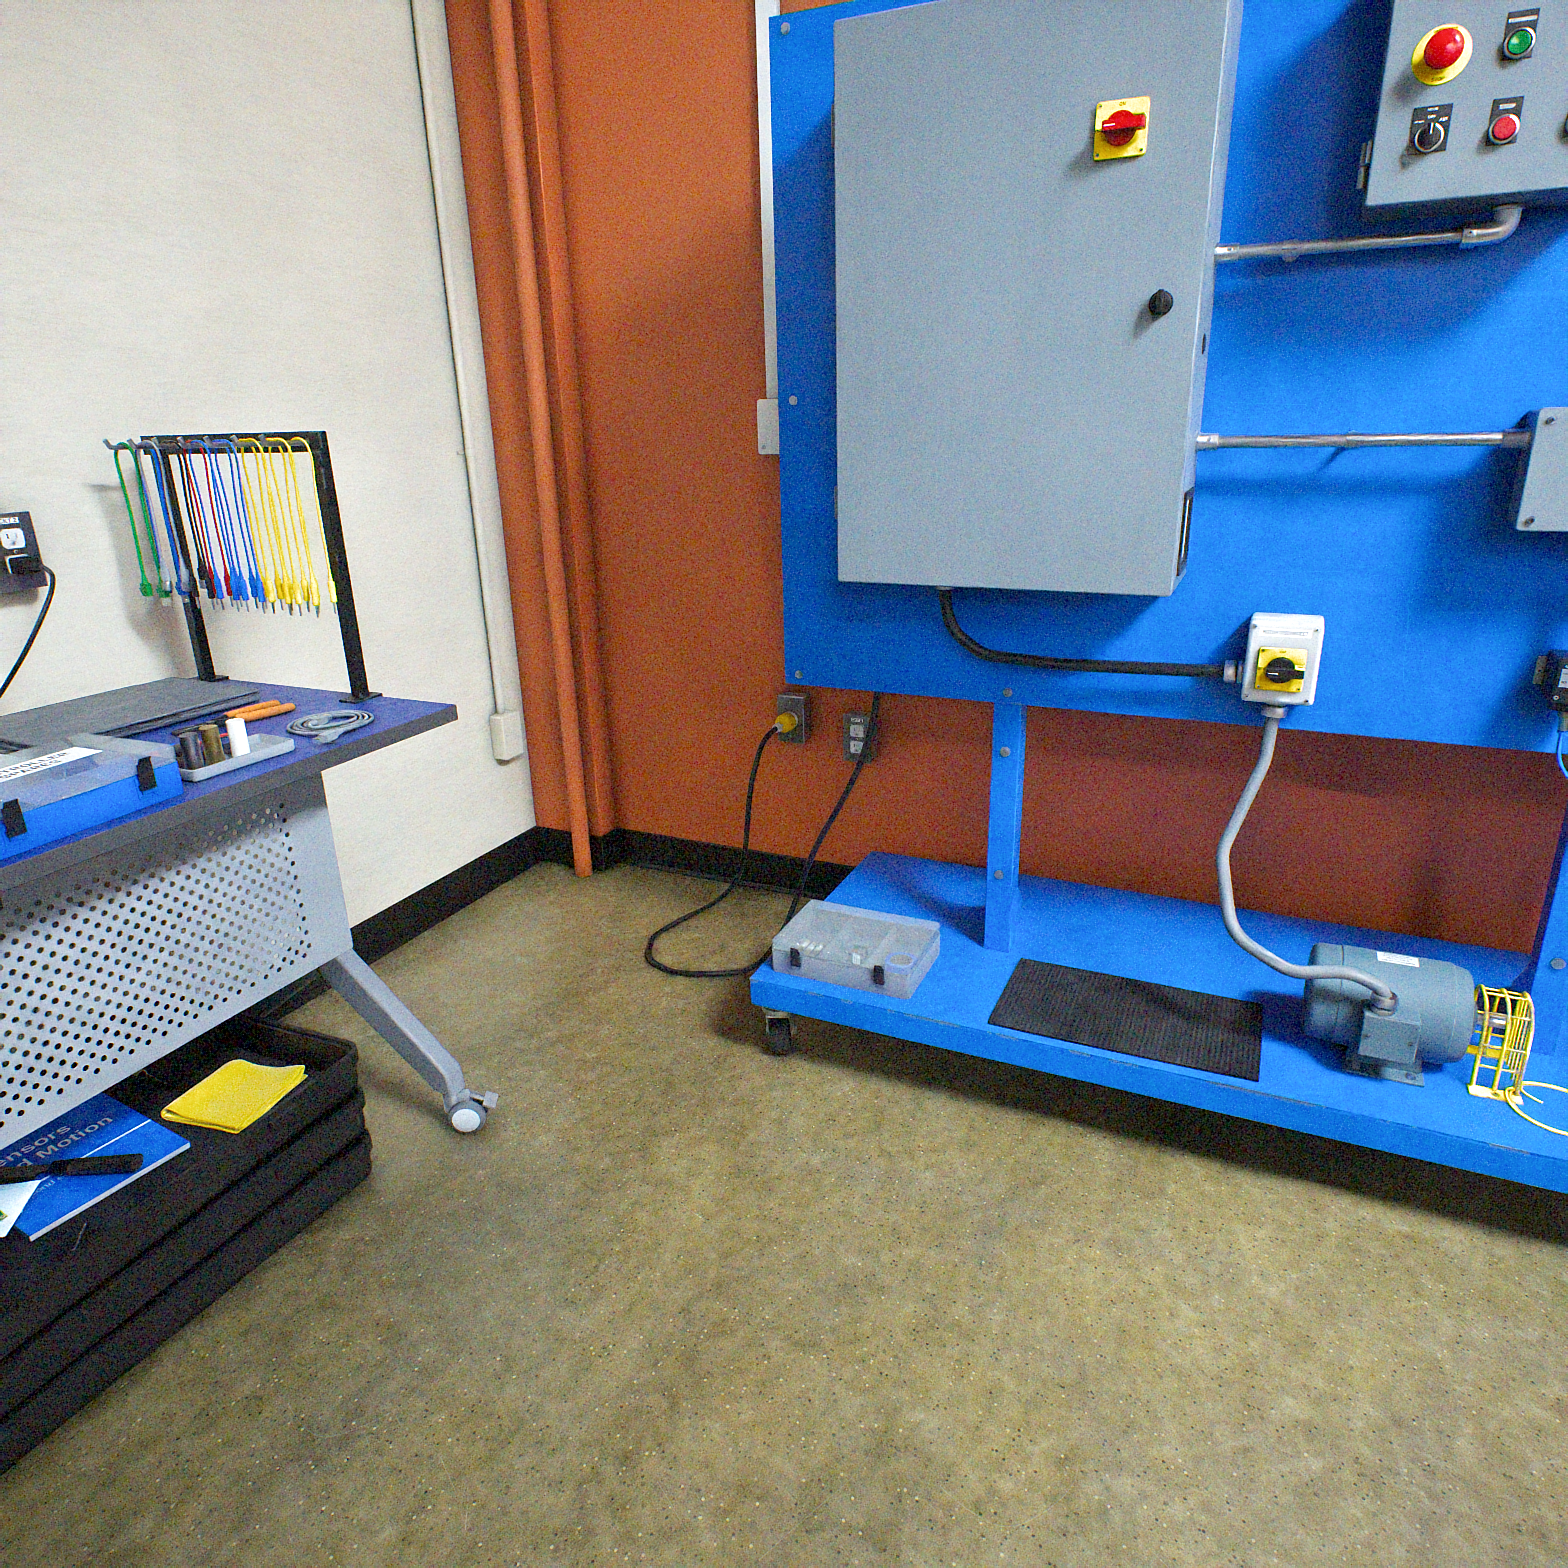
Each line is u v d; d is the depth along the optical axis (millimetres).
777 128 1693
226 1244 1562
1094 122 1330
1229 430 1552
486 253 2415
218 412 1912
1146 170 1323
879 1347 1381
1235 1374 1330
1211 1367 1340
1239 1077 1598
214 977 1460
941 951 1997
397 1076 1981
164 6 1739
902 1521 1165
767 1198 1649
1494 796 1949
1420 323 1415
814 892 2661
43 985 1251
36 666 1682
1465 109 1222
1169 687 1703
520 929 2539
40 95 1590
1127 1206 1613
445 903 2609
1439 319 1405
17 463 1622
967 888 2256
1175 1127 1785
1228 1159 1707
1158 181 1321
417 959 2410
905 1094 1890
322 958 1629
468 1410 1309
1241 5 1366
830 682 1962
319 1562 1138
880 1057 2000
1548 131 1198
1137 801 2239
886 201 1466
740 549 2456
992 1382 1328
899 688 1906
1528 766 1911
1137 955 1964
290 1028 1730
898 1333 1402
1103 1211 1604
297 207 2008
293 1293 1492
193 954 1426
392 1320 1443
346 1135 1657
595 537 2617
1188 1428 1262
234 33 1854
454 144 2345
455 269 2393
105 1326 1322
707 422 2392
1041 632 1764
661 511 2514
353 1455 1255
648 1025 2125
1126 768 2227
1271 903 2186
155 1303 1381
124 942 1335
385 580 2316
